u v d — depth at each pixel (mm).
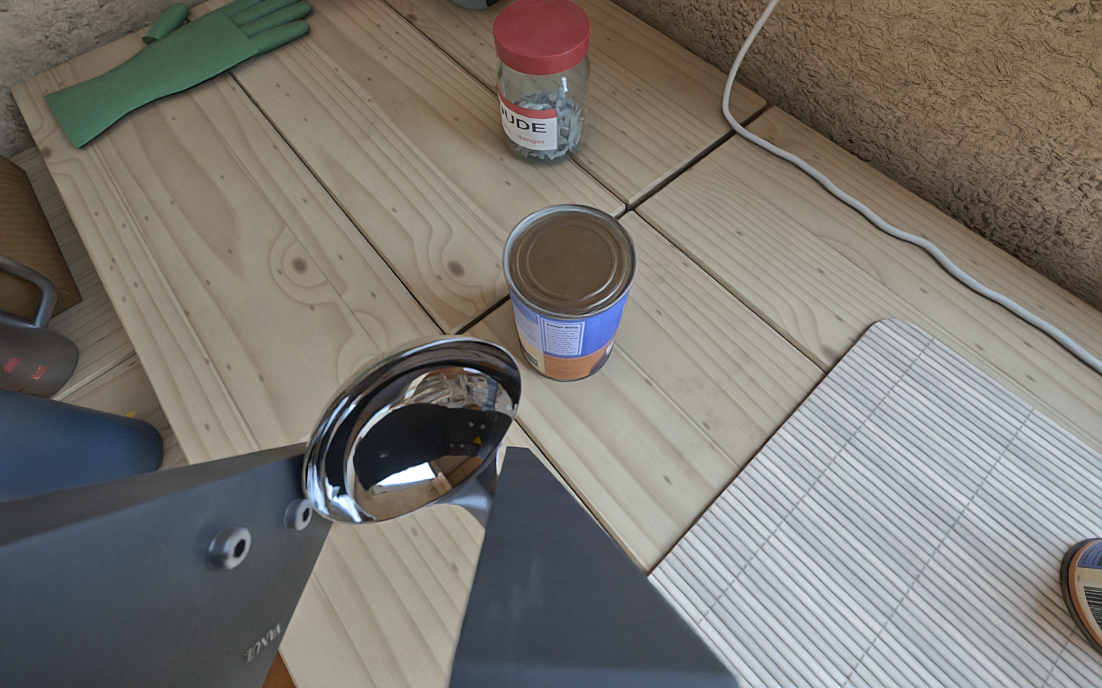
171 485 61
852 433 297
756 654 249
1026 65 297
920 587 259
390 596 270
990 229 375
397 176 408
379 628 263
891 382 310
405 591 271
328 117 443
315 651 259
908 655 246
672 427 306
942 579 261
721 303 344
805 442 295
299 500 88
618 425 308
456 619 264
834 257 358
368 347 338
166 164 423
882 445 293
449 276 362
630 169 403
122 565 50
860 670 244
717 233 371
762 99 434
